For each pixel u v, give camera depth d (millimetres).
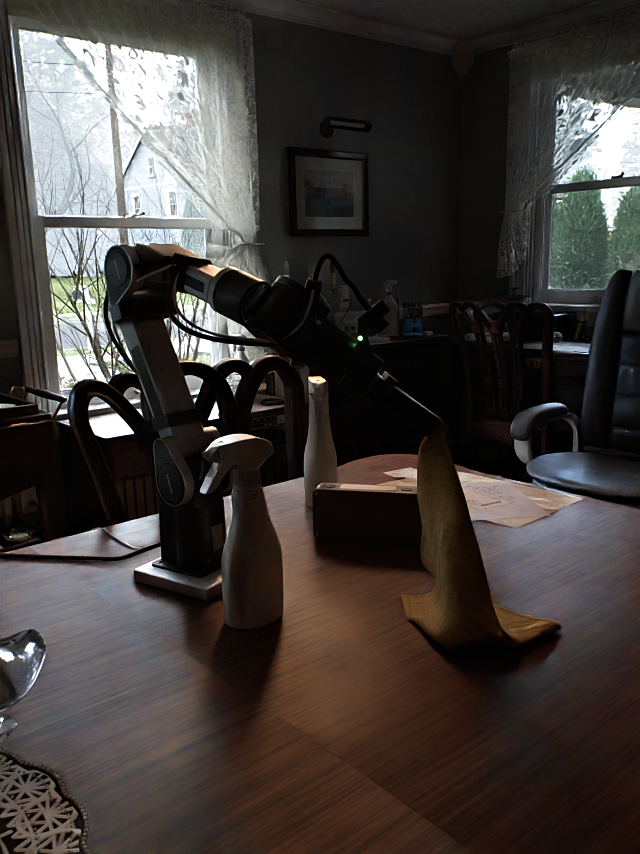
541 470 2700
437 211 4397
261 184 3616
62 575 1102
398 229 4221
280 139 3649
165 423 1043
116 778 668
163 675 829
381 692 786
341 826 605
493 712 748
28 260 2972
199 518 1040
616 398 2913
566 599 985
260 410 3180
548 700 766
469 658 847
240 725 737
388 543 1189
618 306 2892
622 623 919
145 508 2908
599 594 997
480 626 842
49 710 771
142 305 1052
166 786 656
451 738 709
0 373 2980
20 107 2895
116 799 642
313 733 721
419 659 847
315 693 787
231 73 3418
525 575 1060
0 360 2974
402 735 715
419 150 4238
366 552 1155
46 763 691
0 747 716
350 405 3660
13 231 2915
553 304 4090
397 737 712
